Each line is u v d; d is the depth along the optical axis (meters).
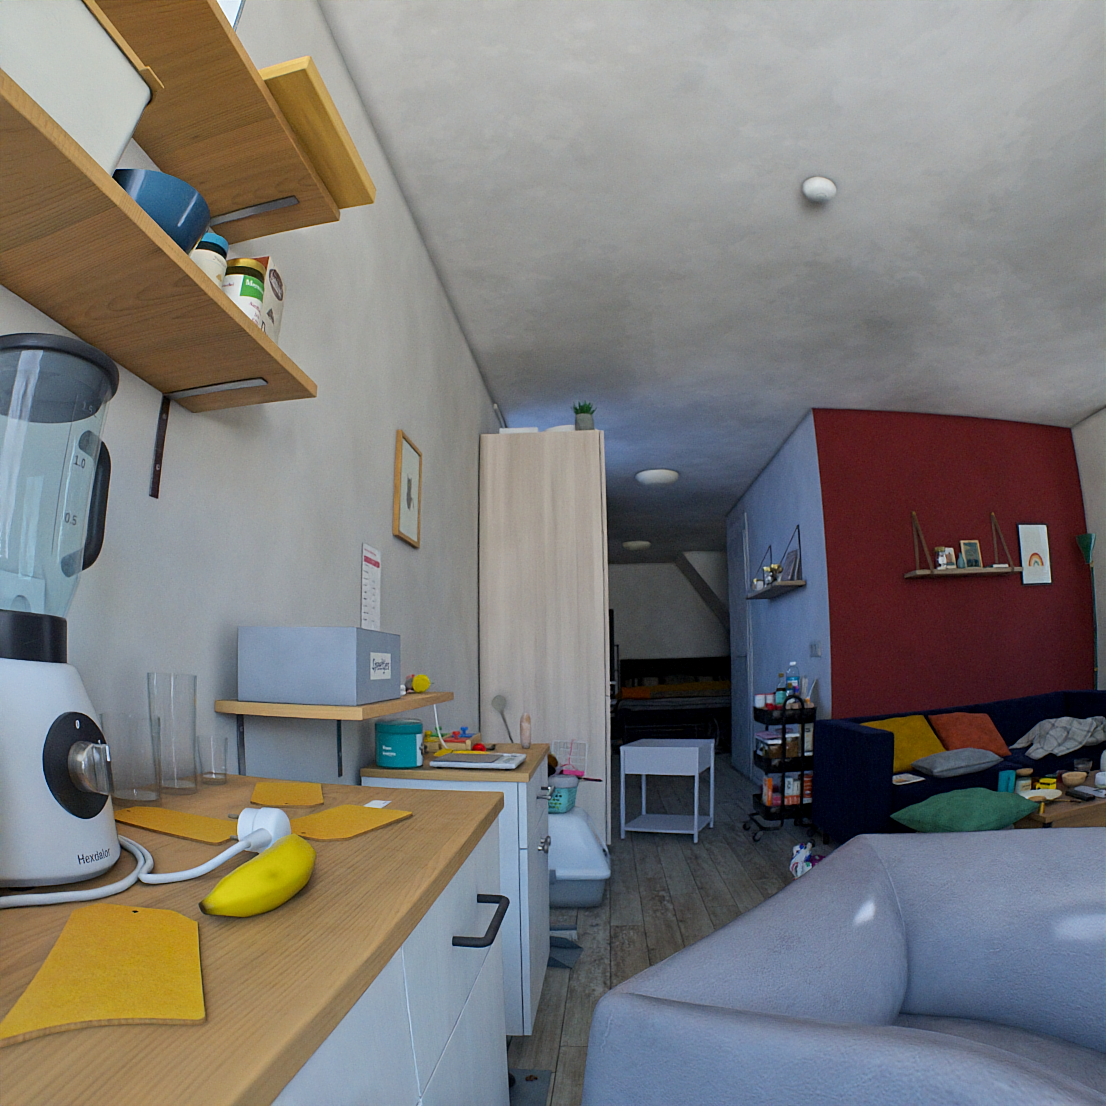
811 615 4.064
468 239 2.256
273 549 1.197
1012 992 0.652
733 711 6.529
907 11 1.073
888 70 1.240
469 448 3.136
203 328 0.666
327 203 0.887
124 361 0.711
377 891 0.448
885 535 3.738
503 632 3.250
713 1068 0.437
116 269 0.509
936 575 3.579
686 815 4.136
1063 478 3.662
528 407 3.949
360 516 1.676
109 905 0.318
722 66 1.353
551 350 3.198
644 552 9.230
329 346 1.451
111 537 0.726
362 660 1.004
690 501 6.312
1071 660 3.507
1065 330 2.422
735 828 3.999
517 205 2.061
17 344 0.342
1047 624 3.560
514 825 1.523
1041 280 2.070
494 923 0.599
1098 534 3.452
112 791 0.363
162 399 0.826
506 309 2.789
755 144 1.679
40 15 0.335
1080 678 3.482
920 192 1.746
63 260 0.465
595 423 4.230
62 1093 0.161
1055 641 3.539
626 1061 0.494
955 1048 0.339
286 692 0.973
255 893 0.364
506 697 3.210
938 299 2.439
